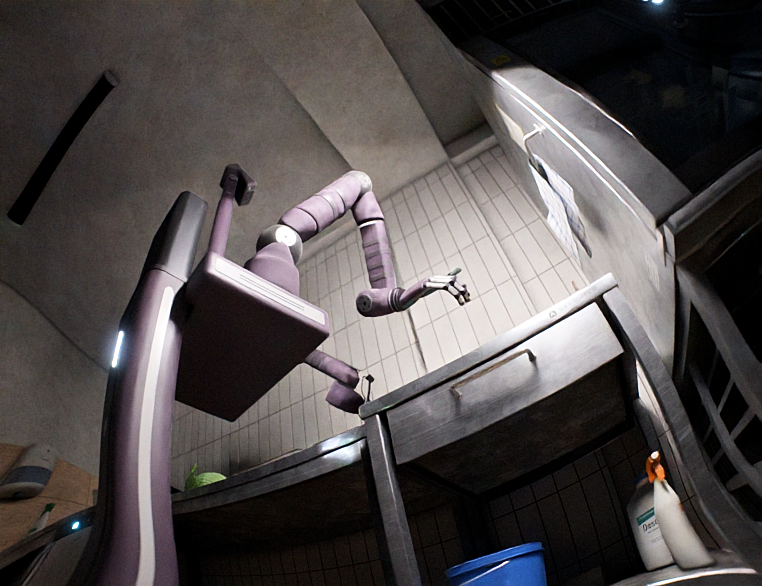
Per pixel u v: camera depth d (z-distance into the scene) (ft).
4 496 6.608
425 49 7.488
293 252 3.489
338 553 5.038
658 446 3.486
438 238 7.352
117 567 1.251
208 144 7.943
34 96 5.902
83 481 8.124
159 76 6.677
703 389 2.363
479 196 7.799
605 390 3.022
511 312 5.751
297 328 3.070
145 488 1.663
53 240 8.198
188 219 3.365
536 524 3.903
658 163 2.183
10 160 6.543
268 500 4.381
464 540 4.240
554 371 2.854
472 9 4.701
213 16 6.173
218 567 5.651
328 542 5.222
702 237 1.906
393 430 3.253
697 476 1.773
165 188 8.327
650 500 2.426
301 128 8.159
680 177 2.034
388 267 4.247
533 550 2.434
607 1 3.756
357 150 8.064
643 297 2.986
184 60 6.630
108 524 1.399
